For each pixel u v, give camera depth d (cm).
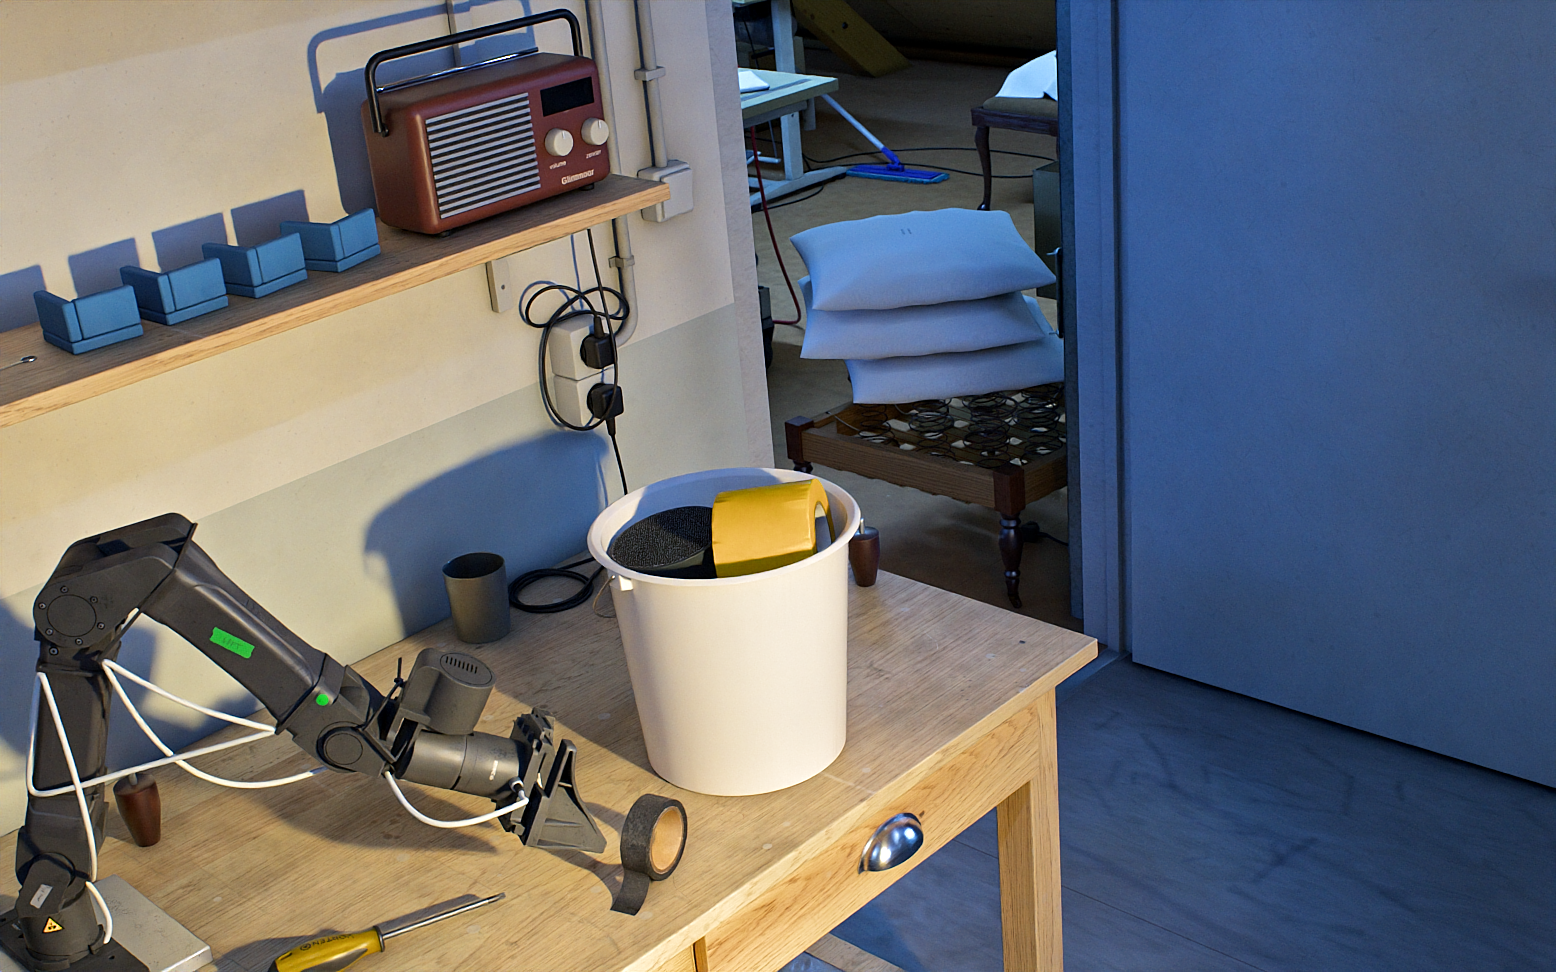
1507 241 295.4
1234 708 358.4
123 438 200.8
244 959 177.6
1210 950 294.0
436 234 206.3
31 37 184.3
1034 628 225.0
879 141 743.6
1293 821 323.6
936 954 298.1
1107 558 373.9
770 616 187.2
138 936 179.2
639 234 249.5
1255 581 348.9
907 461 403.9
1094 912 304.9
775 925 191.6
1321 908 301.5
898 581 238.8
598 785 200.6
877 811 196.1
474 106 203.7
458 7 218.7
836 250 399.7
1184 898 306.5
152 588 158.6
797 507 190.3
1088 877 313.5
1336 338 320.4
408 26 215.9
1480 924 294.9
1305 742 345.9
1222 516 348.5
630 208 217.2
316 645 225.3
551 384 243.8
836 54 890.3
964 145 768.9
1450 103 293.3
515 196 210.8
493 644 231.5
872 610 232.2
